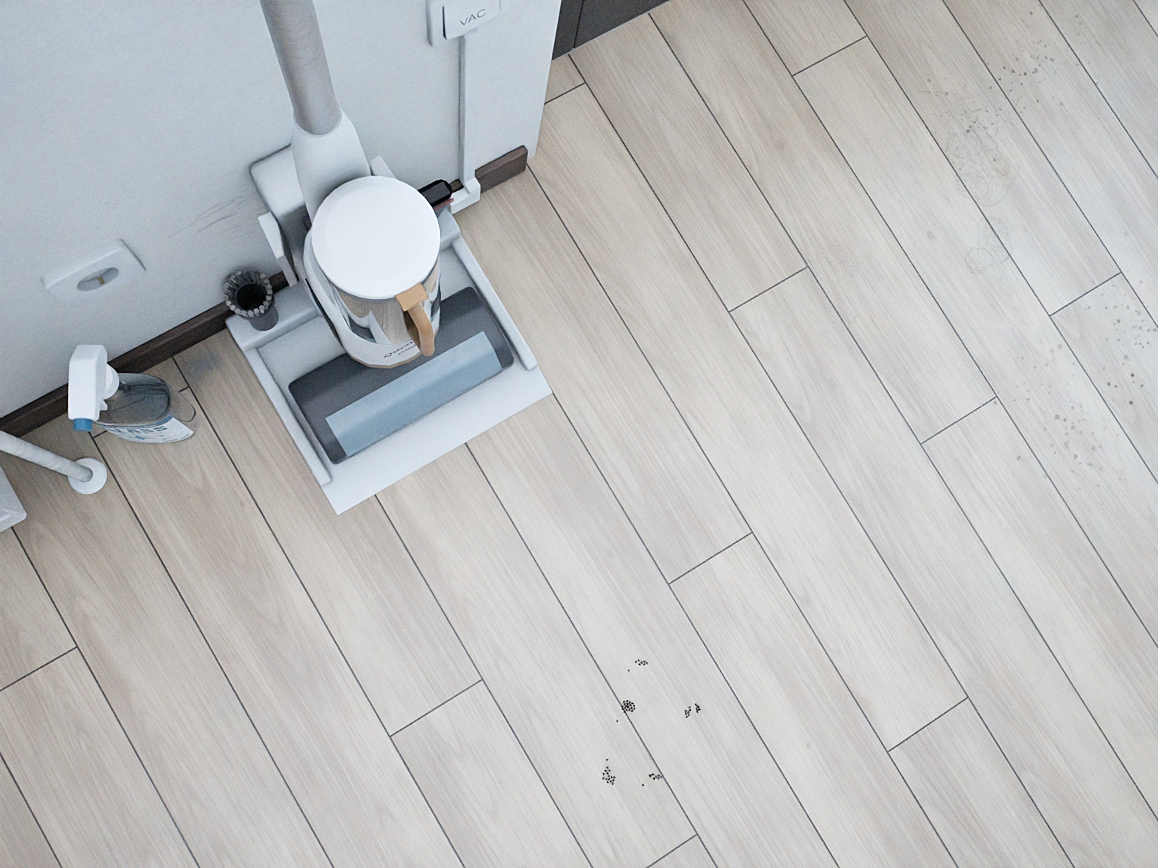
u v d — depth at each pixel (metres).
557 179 1.448
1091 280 1.510
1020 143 1.531
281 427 1.357
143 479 1.329
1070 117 1.546
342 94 1.020
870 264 1.478
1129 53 1.573
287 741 1.300
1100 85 1.559
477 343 1.336
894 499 1.429
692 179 1.469
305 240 1.013
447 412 1.373
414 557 1.350
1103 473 1.467
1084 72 1.560
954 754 1.385
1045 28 1.564
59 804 1.262
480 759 1.321
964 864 1.365
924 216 1.497
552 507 1.379
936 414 1.454
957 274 1.489
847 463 1.430
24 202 0.894
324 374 1.317
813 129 1.500
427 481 1.367
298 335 1.368
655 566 1.381
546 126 1.458
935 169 1.510
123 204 0.983
